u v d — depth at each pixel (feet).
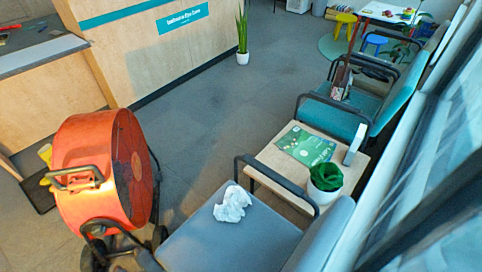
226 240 3.300
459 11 8.522
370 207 3.316
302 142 4.520
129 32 6.203
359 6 12.176
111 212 3.384
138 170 4.356
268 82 8.598
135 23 6.219
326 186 3.303
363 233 3.068
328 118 5.023
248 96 8.028
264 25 12.104
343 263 2.824
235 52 10.100
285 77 8.824
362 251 2.806
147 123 7.140
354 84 6.108
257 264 3.091
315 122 5.032
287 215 4.563
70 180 3.126
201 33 8.124
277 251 3.201
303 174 4.062
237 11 9.010
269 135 6.788
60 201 3.181
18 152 6.346
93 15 5.397
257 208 3.628
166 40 7.179
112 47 6.038
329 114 5.111
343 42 10.781
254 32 11.521
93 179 3.150
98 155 3.277
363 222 3.169
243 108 7.599
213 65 9.392
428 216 1.630
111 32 5.859
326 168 3.511
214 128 6.978
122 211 3.405
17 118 5.774
